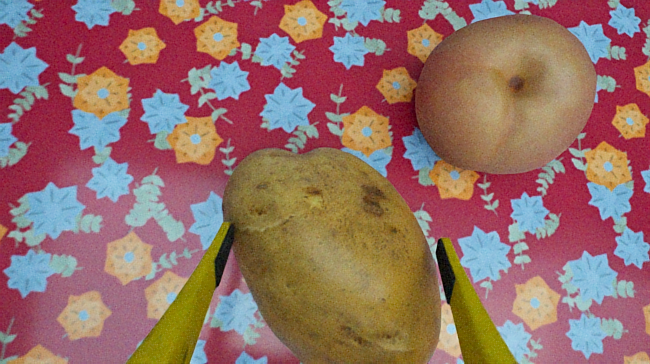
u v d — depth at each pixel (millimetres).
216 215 249
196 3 273
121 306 235
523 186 272
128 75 260
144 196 247
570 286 262
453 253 184
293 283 180
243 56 270
